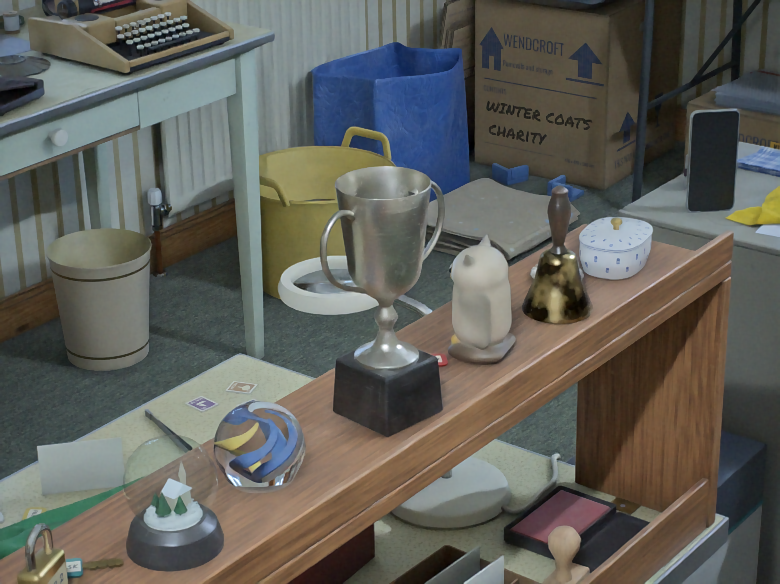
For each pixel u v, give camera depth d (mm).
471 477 1888
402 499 1331
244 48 3581
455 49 4656
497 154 5036
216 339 4025
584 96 4797
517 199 4619
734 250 2642
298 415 1432
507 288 1504
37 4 3898
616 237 1673
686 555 1782
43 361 3935
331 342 4000
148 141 4284
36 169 4010
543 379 1465
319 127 4544
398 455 1312
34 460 3519
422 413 1416
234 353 3956
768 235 2644
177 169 4339
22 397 3774
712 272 1689
